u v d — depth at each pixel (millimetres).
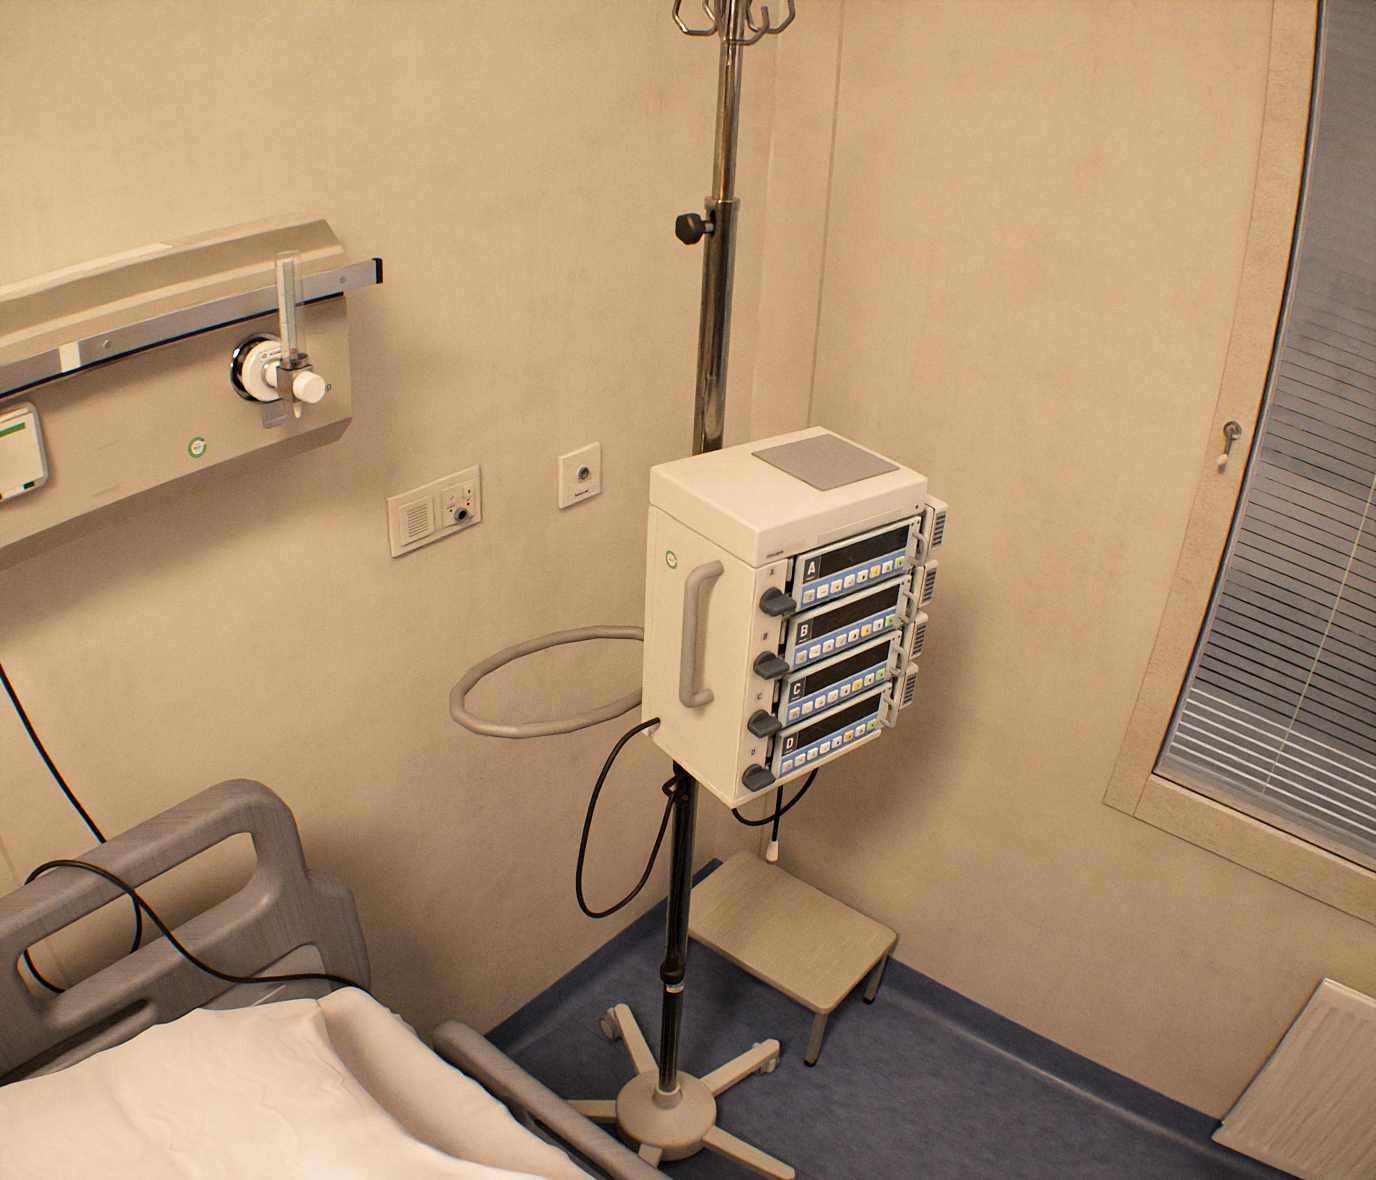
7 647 942
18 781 992
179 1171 701
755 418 1905
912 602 1152
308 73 991
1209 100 1183
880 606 1143
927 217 1541
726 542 1014
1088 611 1604
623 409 1625
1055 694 1696
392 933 1614
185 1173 701
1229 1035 1657
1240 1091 1672
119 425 885
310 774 1368
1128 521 1507
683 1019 2119
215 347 942
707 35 932
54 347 771
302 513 1219
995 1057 2030
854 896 2179
